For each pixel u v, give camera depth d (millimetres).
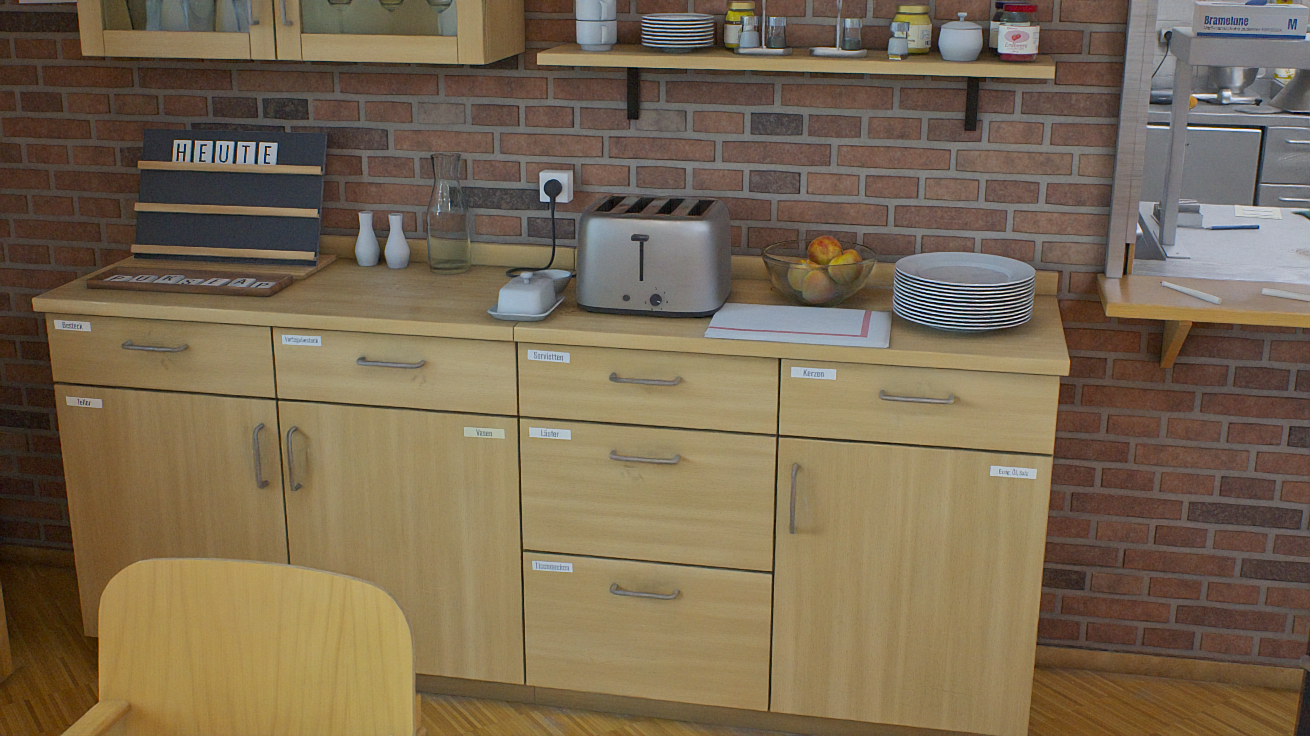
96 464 3210
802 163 3197
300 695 1908
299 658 1901
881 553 2903
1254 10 3106
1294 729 3147
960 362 2741
